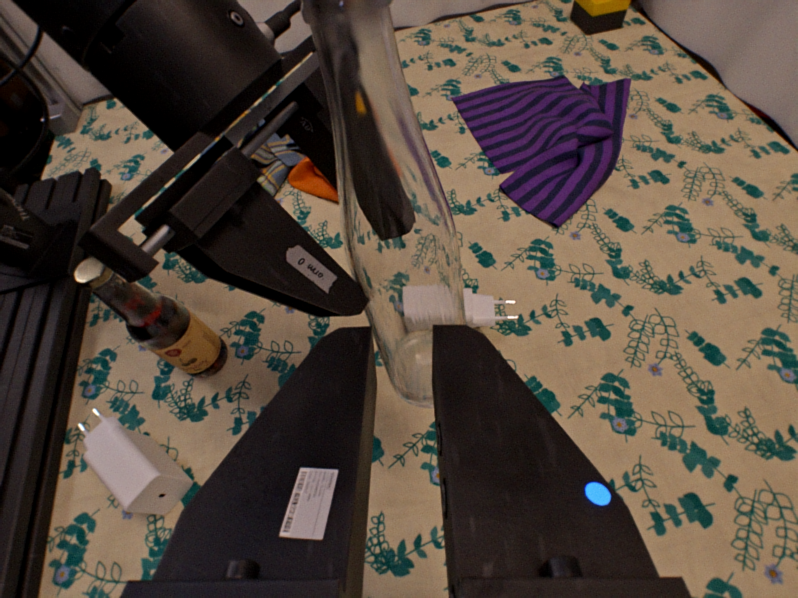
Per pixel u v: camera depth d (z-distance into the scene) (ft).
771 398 1.252
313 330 1.530
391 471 1.254
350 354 0.377
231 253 0.478
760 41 1.788
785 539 1.066
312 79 0.548
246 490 0.269
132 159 2.163
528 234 1.662
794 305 1.398
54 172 2.176
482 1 2.573
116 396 1.468
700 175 1.736
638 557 0.227
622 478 1.182
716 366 1.319
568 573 0.203
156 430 1.389
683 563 1.064
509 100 2.082
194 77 0.428
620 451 1.220
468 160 1.912
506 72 2.237
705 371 1.315
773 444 1.186
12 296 1.586
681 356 1.347
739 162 1.753
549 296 1.509
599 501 0.253
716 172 1.736
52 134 5.757
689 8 2.114
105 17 0.388
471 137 1.991
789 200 1.626
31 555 1.175
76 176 1.929
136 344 1.572
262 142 0.533
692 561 1.064
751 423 1.221
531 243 1.637
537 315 1.474
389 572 1.120
